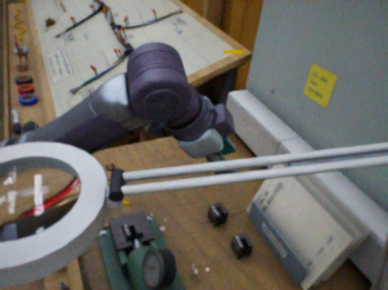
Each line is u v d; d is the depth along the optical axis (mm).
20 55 1348
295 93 775
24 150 331
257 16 1323
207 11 1517
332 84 667
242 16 1418
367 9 566
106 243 637
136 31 1332
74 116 379
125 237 606
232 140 967
